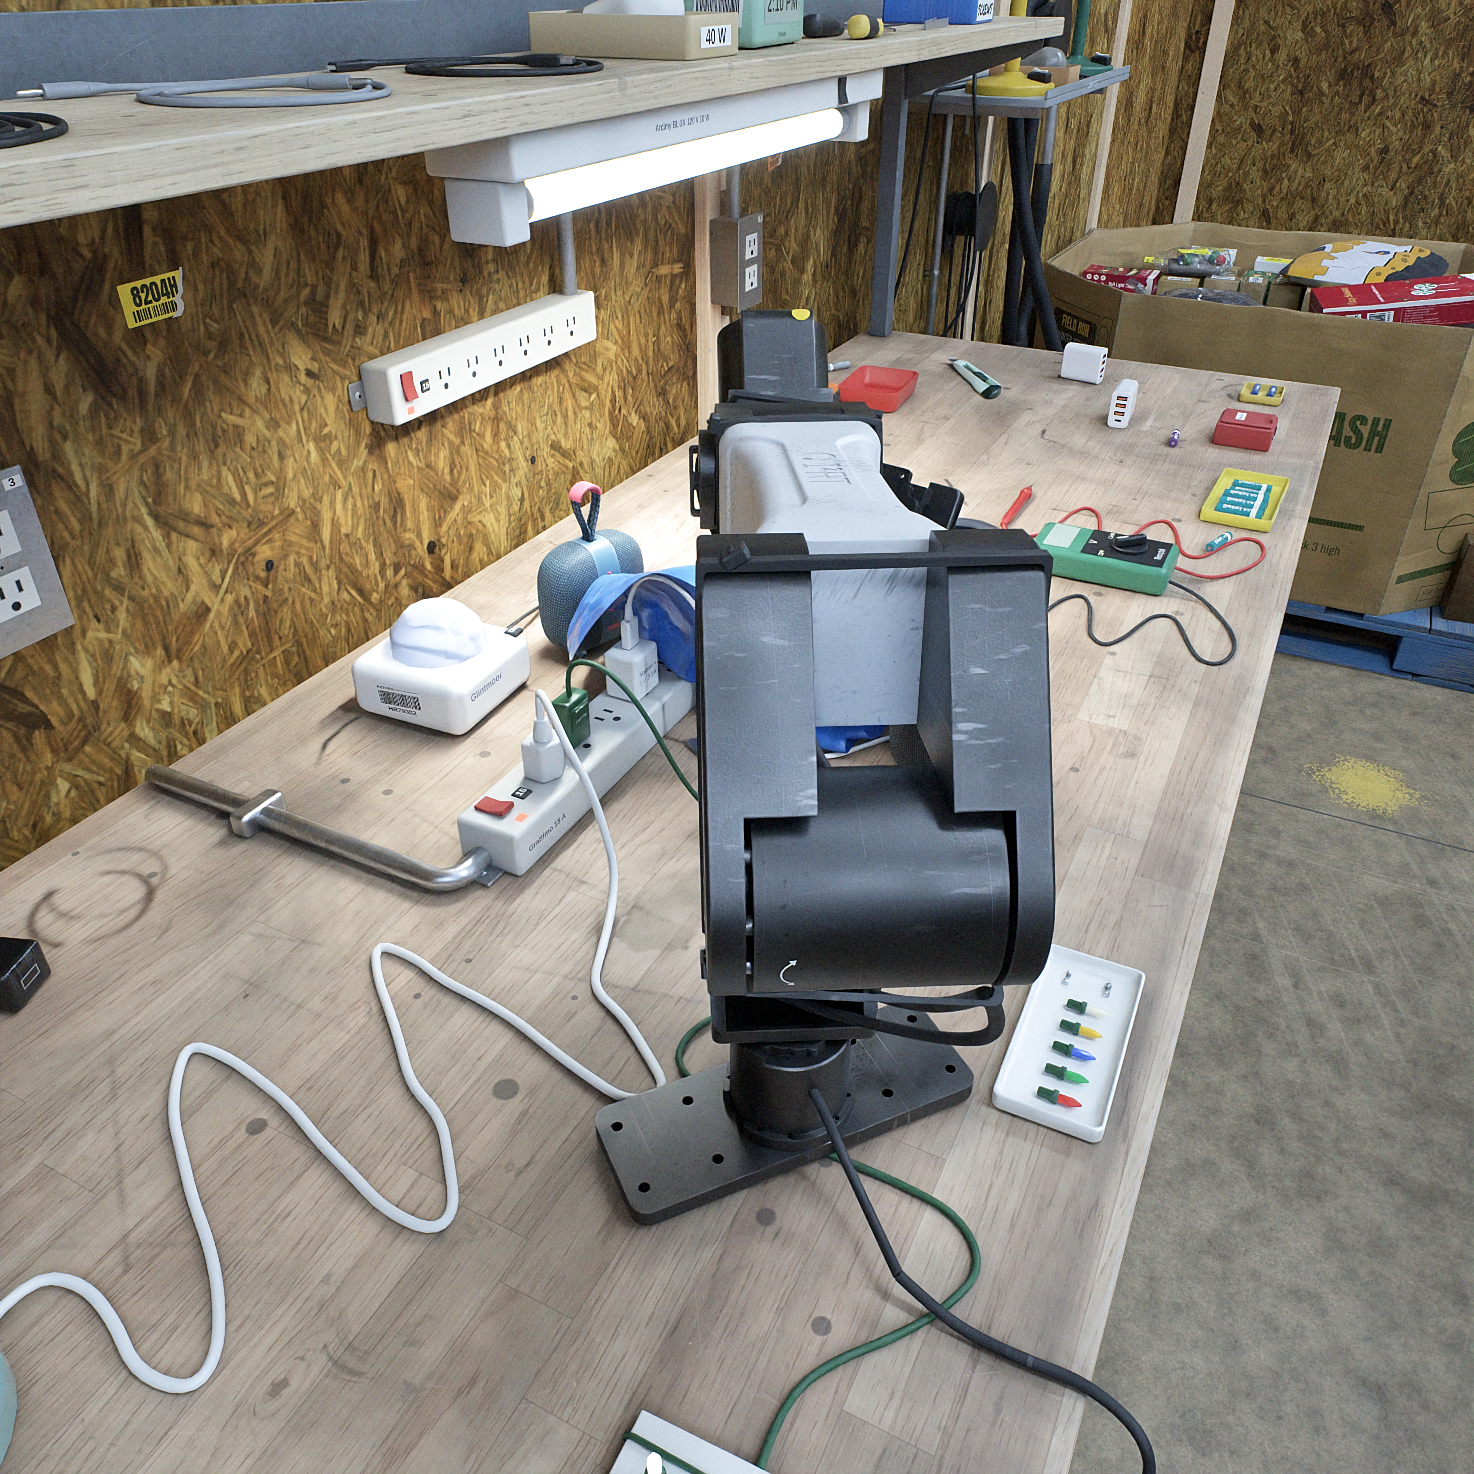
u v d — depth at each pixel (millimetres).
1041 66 1929
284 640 1040
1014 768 298
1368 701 2697
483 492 1240
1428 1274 1517
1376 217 4209
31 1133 623
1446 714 2651
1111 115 3357
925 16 1450
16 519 747
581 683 1014
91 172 467
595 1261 562
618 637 1083
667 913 768
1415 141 4051
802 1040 575
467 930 755
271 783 890
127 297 824
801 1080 573
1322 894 2137
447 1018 692
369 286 1024
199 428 905
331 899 780
